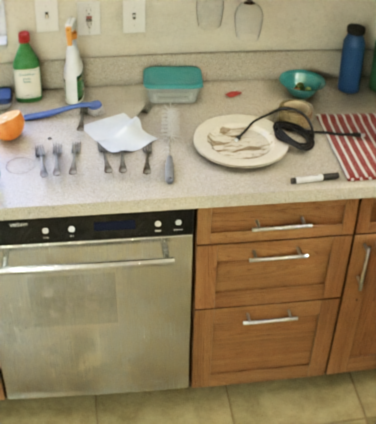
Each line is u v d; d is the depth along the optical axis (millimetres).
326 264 2297
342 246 2251
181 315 2326
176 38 2450
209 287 2279
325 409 2613
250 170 2134
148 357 2421
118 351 2387
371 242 2257
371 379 2722
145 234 2115
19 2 2301
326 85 2540
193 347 2427
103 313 2280
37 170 2113
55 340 2325
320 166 2158
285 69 2545
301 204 2136
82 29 2381
